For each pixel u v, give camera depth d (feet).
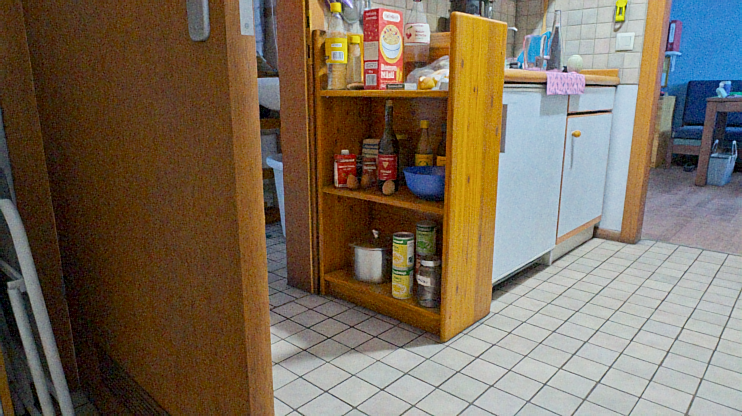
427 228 5.976
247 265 2.087
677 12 17.767
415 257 6.500
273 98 7.893
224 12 1.838
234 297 2.146
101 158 3.006
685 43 17.768
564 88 6.586
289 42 5.957
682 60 17.916
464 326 5.491
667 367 4.791
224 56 1.884
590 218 8.451
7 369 3.813
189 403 2.694
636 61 8.122
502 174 5.799
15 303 2.846
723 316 5.875
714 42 17.208
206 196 2.168
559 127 6.846
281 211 8.785
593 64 8.566
